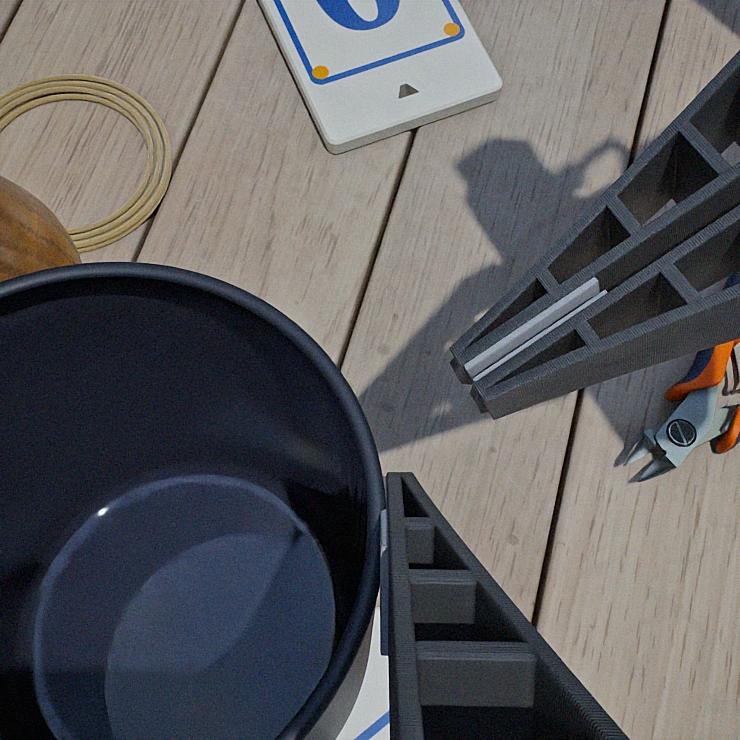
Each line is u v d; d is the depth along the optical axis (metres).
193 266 0.340
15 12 0.386
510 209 0.352
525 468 0.313
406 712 0.076
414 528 0.116
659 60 0.380
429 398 0.322
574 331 0.149
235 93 0.370
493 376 0.152
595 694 0.286
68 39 0.378
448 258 0.343
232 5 0.387
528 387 0.151
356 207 0.351
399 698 0.078
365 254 0.344
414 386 0.324
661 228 0.148
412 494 0.128
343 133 0.354
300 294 0.336
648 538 0.305
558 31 0.384
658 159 0.154
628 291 0.147
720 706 0.286
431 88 0.362
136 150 0.359
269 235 0.346
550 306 0.152
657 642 0.292
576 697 0.078
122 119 0.364
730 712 0.285
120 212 0.343
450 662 0.085
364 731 0.273
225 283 0.138
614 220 0.153
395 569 0.103
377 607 0.287
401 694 0.078
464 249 0.345
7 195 0.174
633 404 0.322
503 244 0.346
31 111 0.364
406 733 0.073
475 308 0.336
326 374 0.131
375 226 0.348
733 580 0.300
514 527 0.305
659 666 0.290
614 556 0.302
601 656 0.290
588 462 0.314
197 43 0.379
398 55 0.368
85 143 0.359
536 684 0.085
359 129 0.355
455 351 0.155
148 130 0.358
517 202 0.353
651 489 0.311
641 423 0.320
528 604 0.296
